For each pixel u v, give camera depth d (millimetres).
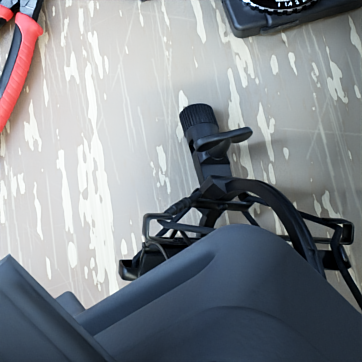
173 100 343
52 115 365
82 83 365
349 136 306
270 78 328
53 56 377
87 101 360
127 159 341
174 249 241
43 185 353
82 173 348
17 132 369
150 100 347
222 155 295
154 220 326
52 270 337
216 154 294
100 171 344
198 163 299
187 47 349
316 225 299
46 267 338
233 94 332
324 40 325
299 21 325
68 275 333
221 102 333
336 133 309
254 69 333
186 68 346
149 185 333
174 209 258
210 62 342
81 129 356
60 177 351
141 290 55
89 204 341
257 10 324
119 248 328
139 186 334
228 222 313
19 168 362
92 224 337
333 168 304
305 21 327
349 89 313
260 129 322
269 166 315
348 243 253
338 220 254
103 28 371
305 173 308
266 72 330
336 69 318
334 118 311
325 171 305
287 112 320
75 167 350
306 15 318
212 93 336
